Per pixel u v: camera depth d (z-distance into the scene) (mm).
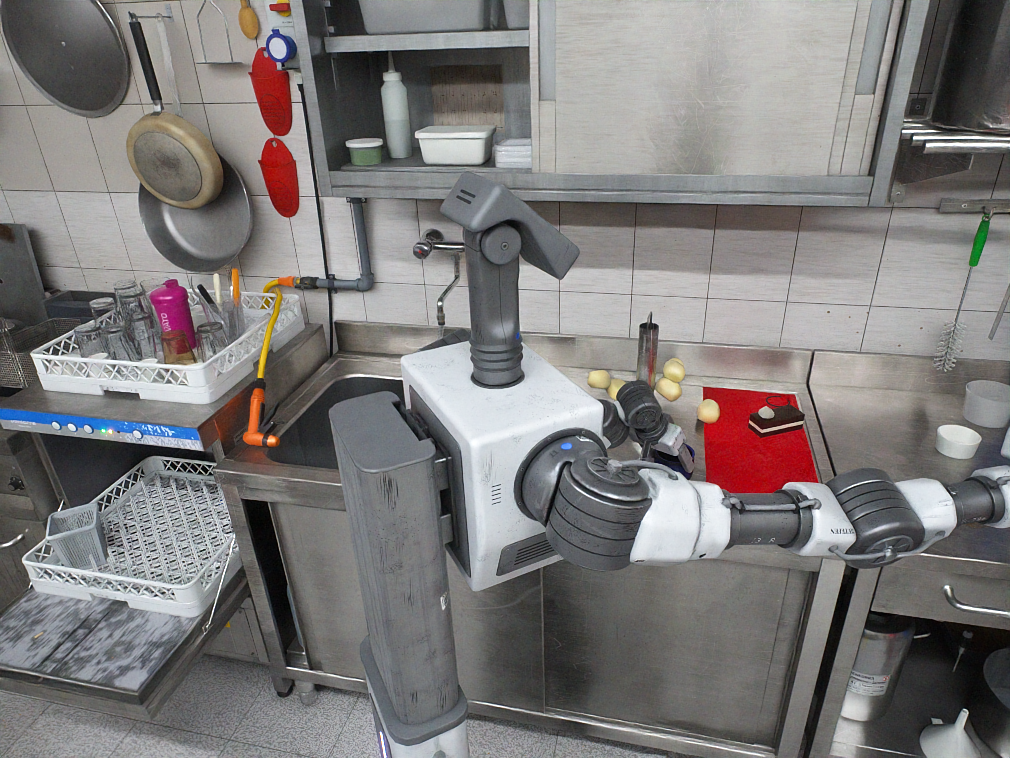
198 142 1835
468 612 1675
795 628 1510
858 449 1602
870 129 1317
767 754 1682
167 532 1963
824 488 839
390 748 1002
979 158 1577
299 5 1418
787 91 1296
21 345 2123
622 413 1315
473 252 783
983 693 1636
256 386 1745
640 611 1574
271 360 1881
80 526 1871
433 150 1567
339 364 2114
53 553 1857
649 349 1656
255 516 1791
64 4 1869
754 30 1263
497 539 819
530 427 773
